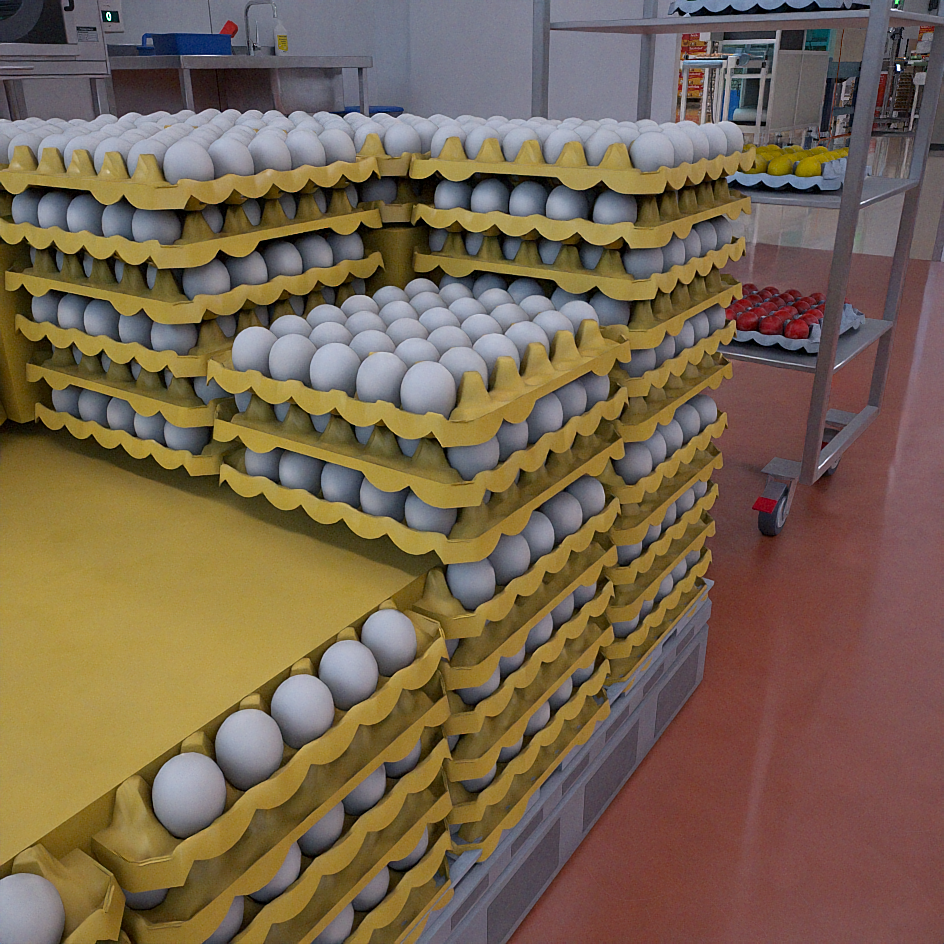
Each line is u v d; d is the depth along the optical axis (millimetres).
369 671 640
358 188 1062
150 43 4450
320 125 1087
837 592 1560
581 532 865
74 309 904
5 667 638
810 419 1609
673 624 1164
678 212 915
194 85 4698
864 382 2590
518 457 727
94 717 588
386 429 730
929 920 961
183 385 864
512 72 5048
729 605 1525
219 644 661
